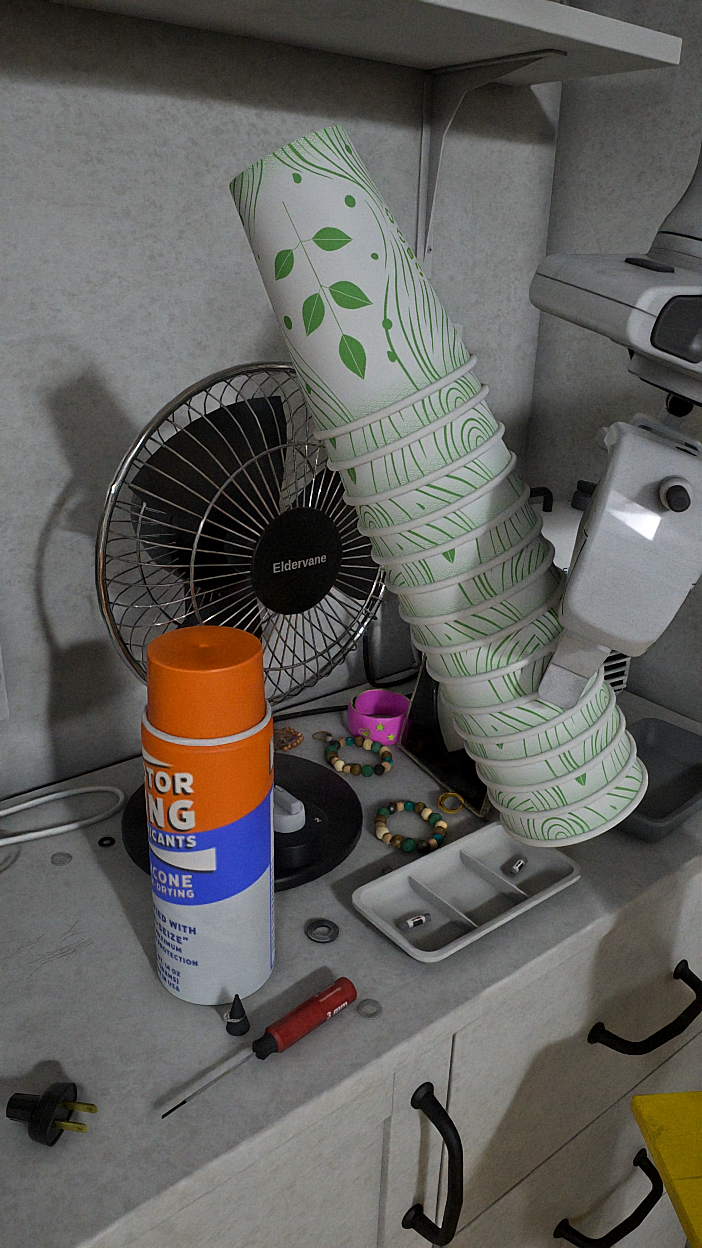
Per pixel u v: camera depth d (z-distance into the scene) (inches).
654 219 37.97
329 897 28.85
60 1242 18.57
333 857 29.89
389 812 32.71
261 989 25.19
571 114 39.89
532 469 45.99
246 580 25.31
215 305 33.11
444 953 25.68
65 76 27.65
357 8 26.49
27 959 25.95
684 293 13.02
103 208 29.60
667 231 14.68
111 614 24.75
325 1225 25.48
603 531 13.20
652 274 13.47
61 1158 20.31
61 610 33.13
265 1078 22.47
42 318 29.51
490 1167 30.04
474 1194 29.94
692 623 40.76
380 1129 25.66
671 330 13.22
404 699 39.30
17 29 26.46
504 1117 29.50
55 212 28.73
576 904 28.86
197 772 21.79
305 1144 23.09
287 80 32.08
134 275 30.93
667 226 14.72
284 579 25.95
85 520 32.62
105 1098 21.79
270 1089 22.18
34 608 32.46
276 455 25.92
